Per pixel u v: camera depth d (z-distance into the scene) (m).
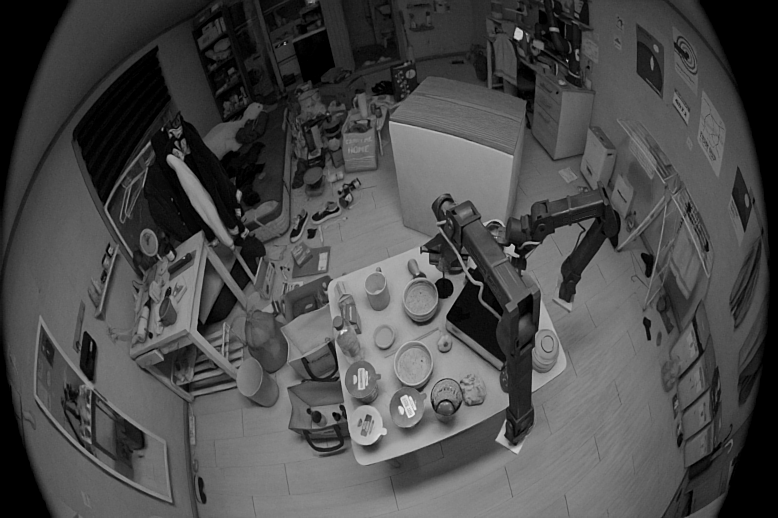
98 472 0.393
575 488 1.033
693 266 0.691
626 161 1.669
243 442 1.567
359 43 4.922
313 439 1.541
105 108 0.800
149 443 1.018
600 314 1.525
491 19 2.786
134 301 1.356
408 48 3.728
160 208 1.224
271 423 1.621
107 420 0.664
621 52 1.079
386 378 0.927
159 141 1.108
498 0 2.603
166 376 1.500
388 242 2.171
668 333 1.177
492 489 1.213
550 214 0.676
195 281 1.347
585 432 1.191
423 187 1.825
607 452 1.051
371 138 2.359
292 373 1.781
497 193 1.508
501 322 0.536
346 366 0.972
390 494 1.317
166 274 1.412
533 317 0.517
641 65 0.880
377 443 0.814
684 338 0.872
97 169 0.841
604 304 1.548
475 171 1.501
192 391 1.758
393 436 0.826
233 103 3.530
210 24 2.317
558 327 1.579
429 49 3.889
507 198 1.486
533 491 1.131
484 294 0.926
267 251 2.381
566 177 2.200
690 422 0.554
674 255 0.929
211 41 2.517
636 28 0.663
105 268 0.990
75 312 0.604
